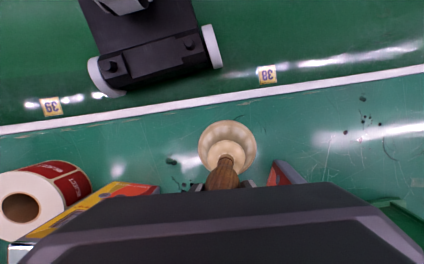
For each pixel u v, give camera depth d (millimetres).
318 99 255
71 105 1011
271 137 261
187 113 252
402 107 261
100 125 250
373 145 268
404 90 257
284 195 64
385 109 260
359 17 990
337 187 68
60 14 940
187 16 804
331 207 53
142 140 255
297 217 51
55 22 945
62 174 233
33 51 963
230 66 1007
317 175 272
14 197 226
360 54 1021
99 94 1006
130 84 842
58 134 250
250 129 258
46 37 955
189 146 259
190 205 59
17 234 223
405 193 282
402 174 277
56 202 218
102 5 668
